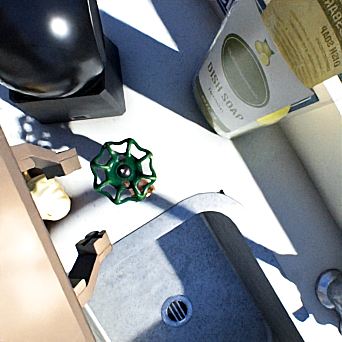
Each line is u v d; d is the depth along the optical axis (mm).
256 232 288
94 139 272
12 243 103
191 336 434
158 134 279
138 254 427
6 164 107
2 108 263
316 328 294
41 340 108
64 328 118
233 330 442
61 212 243
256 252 287
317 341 293
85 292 142
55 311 115
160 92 280
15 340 99
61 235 267
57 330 115
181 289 433
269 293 319
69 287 125
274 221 292
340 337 298
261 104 162
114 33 276
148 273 428
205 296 438
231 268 443
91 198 271
